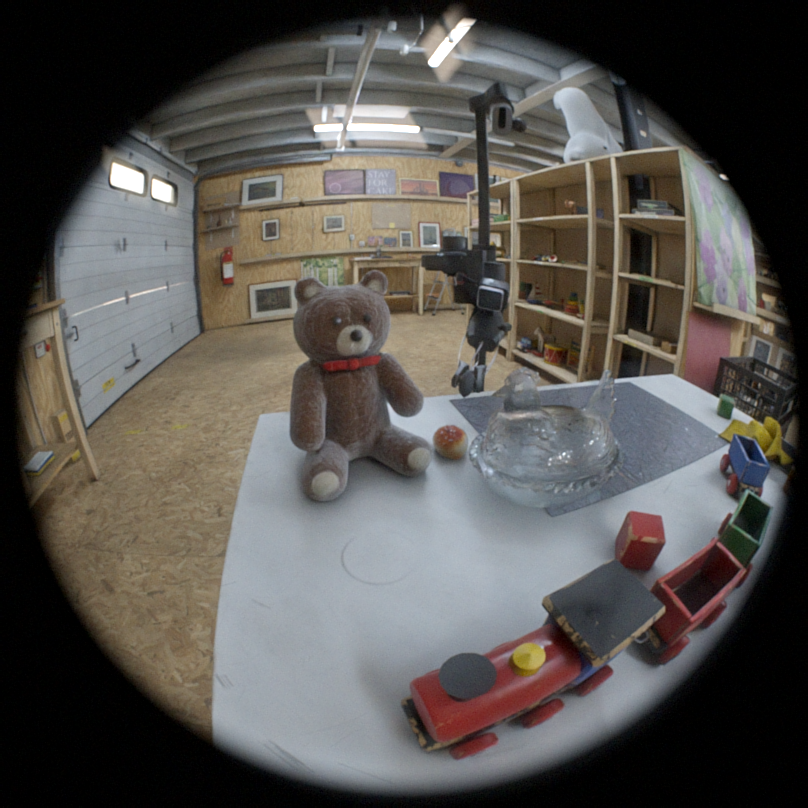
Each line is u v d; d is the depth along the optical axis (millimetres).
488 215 989
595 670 134
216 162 3513
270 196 4015
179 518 1048
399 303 5149
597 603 141
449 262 635
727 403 497
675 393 635
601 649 114
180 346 3553
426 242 4826
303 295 339
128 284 2197
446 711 107
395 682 174
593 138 1470
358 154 4078
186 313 3735
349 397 370
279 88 2020
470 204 3028
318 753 117
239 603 224
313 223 4377
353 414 376
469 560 279
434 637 209
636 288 1760
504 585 250
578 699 143
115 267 1924
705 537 251
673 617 143
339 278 4765
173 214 2944
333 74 1774
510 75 1872
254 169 3800
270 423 521
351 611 230
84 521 903
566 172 1745
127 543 873
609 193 1726
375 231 4635
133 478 1231
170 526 1001
